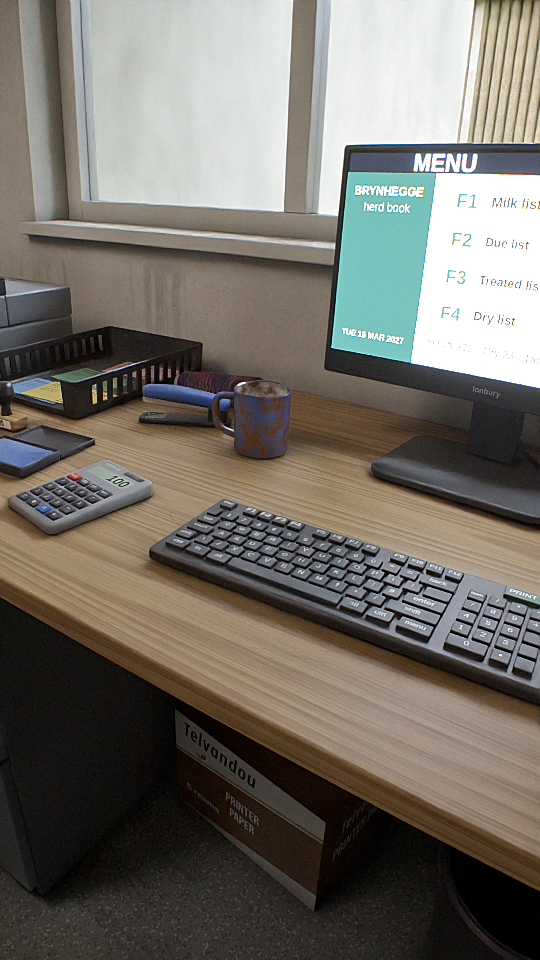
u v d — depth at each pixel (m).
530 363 0.758
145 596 0.595
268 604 0.592
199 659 0.520
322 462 0.898
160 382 1.166
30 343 1.275
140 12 2.234
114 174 2.352
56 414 1.035
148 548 0.673
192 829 1.165
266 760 1.030
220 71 2.667
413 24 4.020
